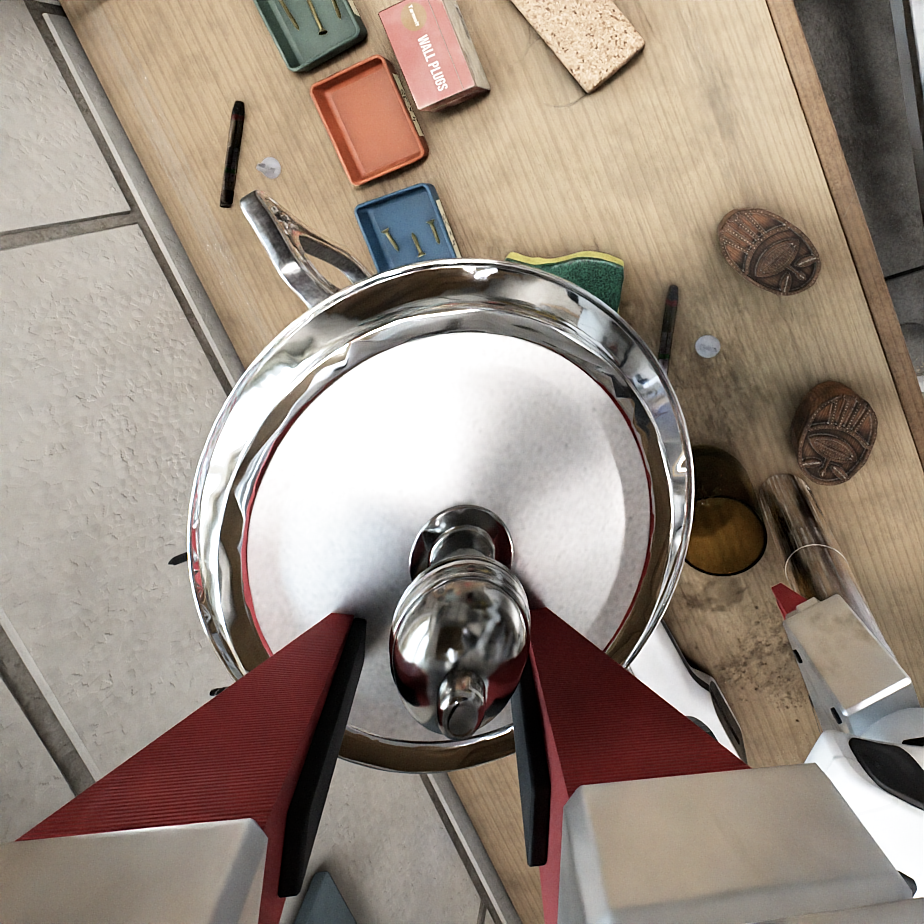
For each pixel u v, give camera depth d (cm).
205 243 53.5
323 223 51.2
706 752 5.2
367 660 7.8
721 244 42.4
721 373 48.3
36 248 42.2
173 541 44.0
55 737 33.7
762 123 43.7
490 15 45.3
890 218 126.2
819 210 44.4
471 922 58.7
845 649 26.5
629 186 46.3
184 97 50.9
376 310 9.0
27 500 36.3
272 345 8.8
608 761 5.0
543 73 45.5
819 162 43.7
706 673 54.5
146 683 38.9
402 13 41.5
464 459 7.9
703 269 46.7
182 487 46.2
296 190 51.0
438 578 6.0
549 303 9.5
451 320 8.5
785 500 45.7
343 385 8.2
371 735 7.9
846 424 43.8
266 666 6.3
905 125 122.0
